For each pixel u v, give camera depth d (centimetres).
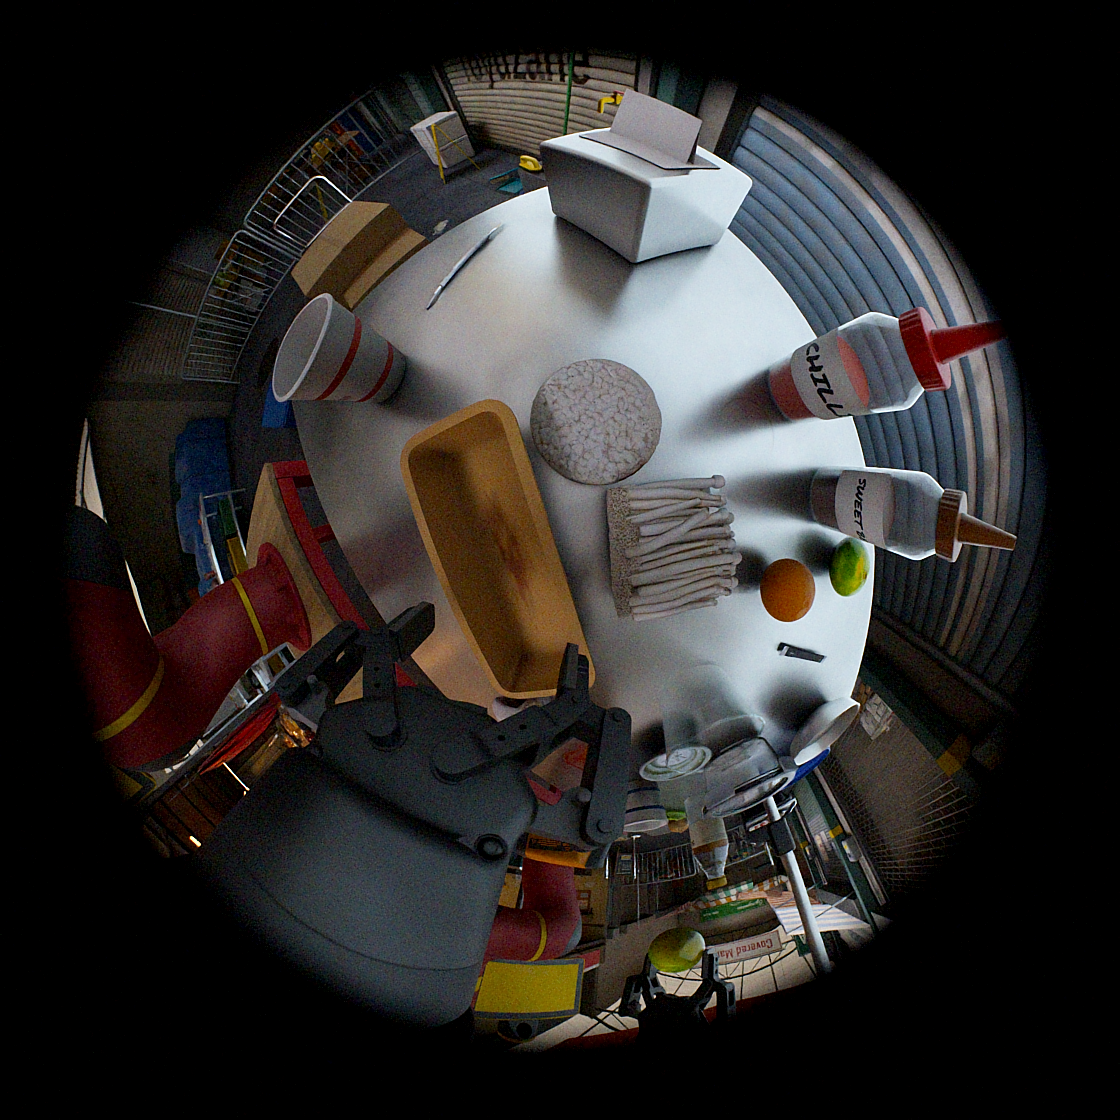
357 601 150.4
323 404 17.3
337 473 19.2
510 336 14.5
